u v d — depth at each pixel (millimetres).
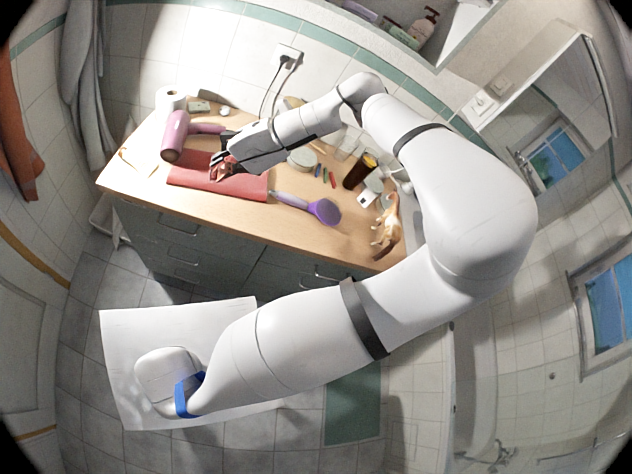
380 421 1287
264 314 184
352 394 1319
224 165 484
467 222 122
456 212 129
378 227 838
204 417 418
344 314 177
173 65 603
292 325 169
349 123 854
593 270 802
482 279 131
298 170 781
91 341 744
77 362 626
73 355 627
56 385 443
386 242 822
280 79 703
